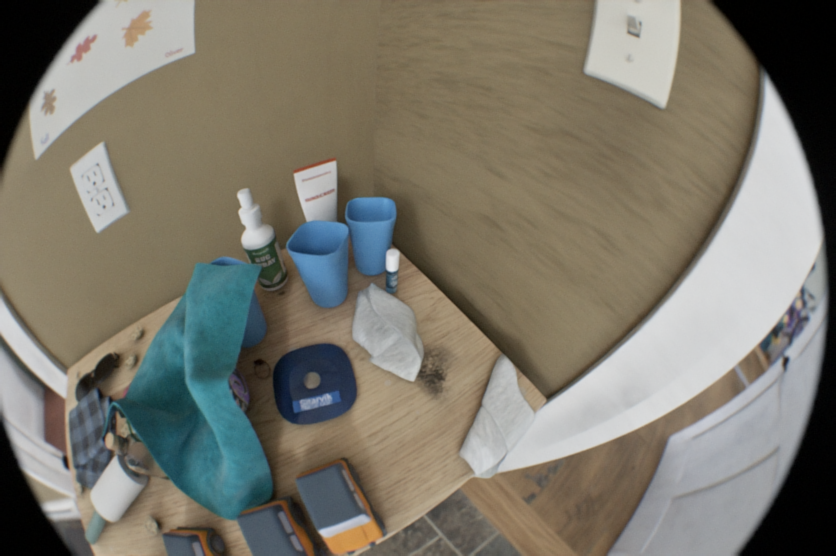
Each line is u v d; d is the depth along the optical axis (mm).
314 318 320
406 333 289
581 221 189
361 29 238
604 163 148
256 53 193
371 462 214
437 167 309
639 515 561
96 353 216
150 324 277
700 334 106
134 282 261
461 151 266
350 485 165
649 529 419
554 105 156
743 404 352
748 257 57
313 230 300
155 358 223
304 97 278
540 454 330
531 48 138
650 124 99
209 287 208
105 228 184
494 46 161
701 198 89
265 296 337
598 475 804
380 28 245
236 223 342
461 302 391
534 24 119
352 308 336
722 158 59
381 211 352
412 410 253
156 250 268
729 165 56
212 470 167
